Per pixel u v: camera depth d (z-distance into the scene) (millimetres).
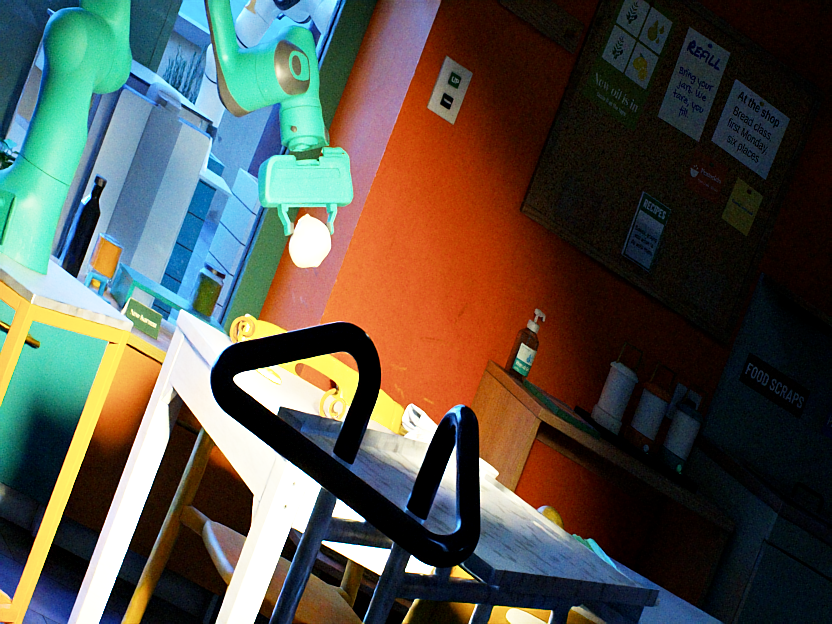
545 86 6683
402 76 6584
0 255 4610
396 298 6639
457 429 2914
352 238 6555
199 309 6666
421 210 6615
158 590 6525
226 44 4876
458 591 3190
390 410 5268
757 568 6655
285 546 6659
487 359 6780
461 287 6706
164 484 6418
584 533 7007
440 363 6727
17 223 4643
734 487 6851
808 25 6956
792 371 7135
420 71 6535
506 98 6645
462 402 6776
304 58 4881
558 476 6938
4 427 6223
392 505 2811
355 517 4300
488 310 6751
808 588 6729
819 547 6716
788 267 7089
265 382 4652
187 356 4758
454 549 2785
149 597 5108
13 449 6243
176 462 6418
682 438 6813
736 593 6698
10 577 5893
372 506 2810
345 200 4948
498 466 6557
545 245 6778
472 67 6589
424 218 6623
